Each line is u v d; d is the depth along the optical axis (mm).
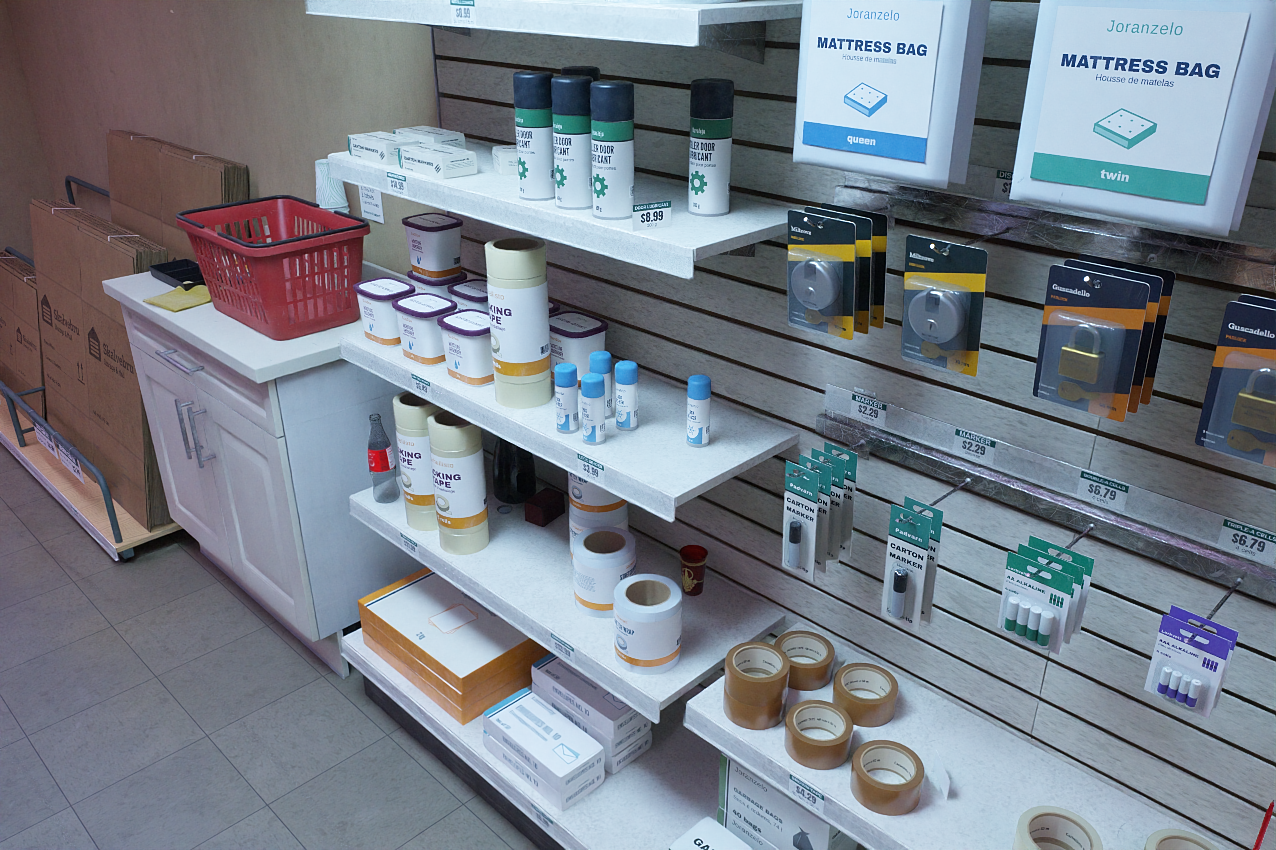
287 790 2240
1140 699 1422
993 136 1322
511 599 1930
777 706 1600
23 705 2492
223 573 3017
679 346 1867
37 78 4074
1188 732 1386
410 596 2345
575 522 1969
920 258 1254
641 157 1787
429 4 1624
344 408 2333
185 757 2332
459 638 2202
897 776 1518
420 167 1820
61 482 3369
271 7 2579
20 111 4212
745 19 1311
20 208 4320
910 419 1544
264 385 2189
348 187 2584
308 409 2265
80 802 2209
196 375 2476
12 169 4255
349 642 2400
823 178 1530
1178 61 973
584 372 1879
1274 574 1237
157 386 2739
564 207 1578
